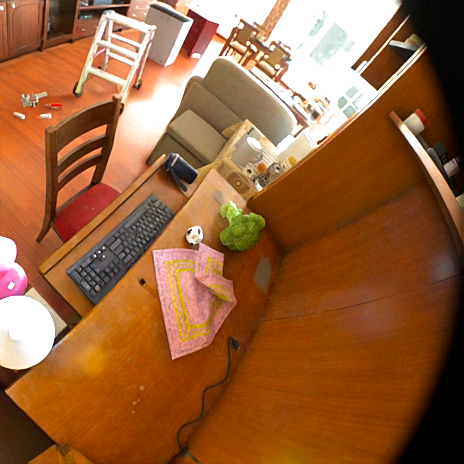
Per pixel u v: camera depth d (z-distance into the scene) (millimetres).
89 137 1769
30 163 1623
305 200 483
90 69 1733
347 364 180
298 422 198
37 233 1416
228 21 3337
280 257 625
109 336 509
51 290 1287
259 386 357
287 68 2188
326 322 293
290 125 933
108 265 654
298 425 194
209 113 1415
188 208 667
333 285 329
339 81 2095
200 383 462
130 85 2159
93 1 2131
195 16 2255
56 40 2277
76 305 624
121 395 453
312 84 1843
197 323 512
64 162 757
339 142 309
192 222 648
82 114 653
